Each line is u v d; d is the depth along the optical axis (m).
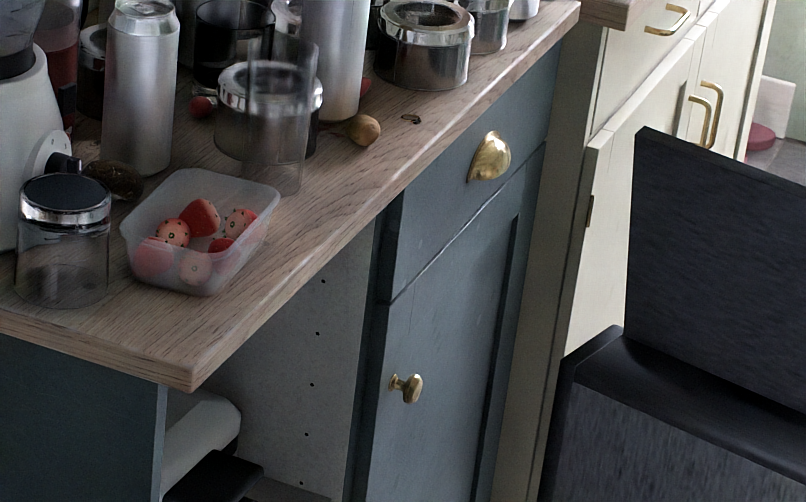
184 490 2.296
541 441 3.007
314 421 2.432
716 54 3.368
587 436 1.889
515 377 2.980
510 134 2.610
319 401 2.419
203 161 2.193
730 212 1.780
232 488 2.309
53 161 1.955
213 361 1.893
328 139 2.269
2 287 1.934
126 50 2.076
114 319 1.908
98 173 2.057
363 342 2.374
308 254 2.049
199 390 2.436
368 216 2.167
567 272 2.888
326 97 2.277
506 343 2.867
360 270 2.331
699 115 3.377
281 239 2.069
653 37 2.988
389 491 2.584
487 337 2.802
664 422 1.838
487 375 2.855
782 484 1.790
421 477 2.696
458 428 2.794
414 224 2.360
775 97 4.580
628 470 1.876
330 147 2.253
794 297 1.787
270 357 2.420
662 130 3.158
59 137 1.970
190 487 2.302
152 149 2.127
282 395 2.435
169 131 2.137
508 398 2.997
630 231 1.857
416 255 2.398
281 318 2.394
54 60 2.106
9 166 1.930
